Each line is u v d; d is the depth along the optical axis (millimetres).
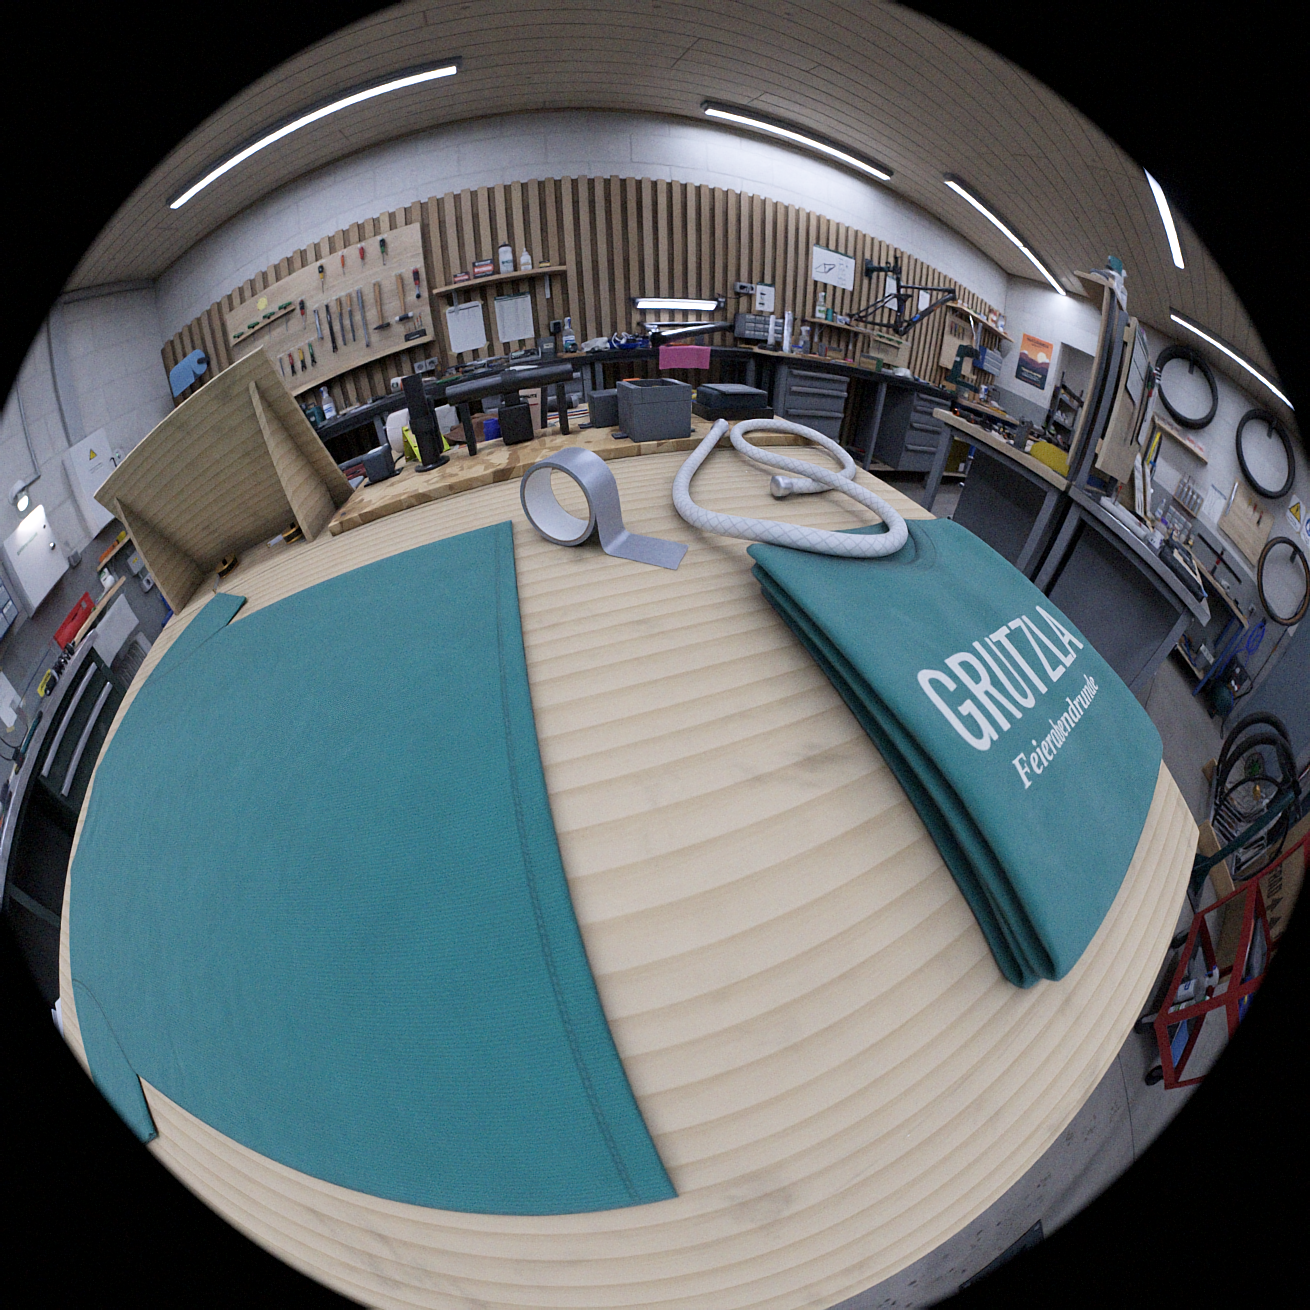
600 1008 112
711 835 168
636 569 309
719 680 230
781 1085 89
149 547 263
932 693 170
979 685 174
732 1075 95
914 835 157
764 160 1087
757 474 455
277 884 129
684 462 442
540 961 126
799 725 206
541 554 331
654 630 260
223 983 77
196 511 319
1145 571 466
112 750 154
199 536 359
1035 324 1709
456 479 446
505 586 292
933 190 905
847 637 197
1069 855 99
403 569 325
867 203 1305
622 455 498
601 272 1582
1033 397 2244
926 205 1171
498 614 270
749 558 318
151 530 263
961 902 128
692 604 278
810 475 398
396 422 604
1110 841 95
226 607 323
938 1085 69
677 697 223
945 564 258
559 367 469
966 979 101
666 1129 79
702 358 1771
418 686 226
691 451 517
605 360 1698
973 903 123
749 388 585
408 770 185
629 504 393
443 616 272
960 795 133
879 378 1921
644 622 266
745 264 1685
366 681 230
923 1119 59
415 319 1409
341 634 266
